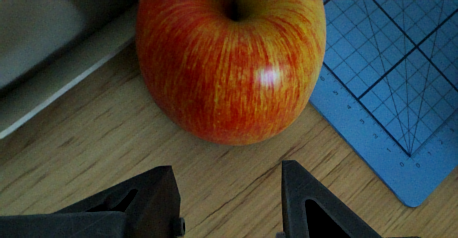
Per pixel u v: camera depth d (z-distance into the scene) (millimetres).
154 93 156
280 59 134
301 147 202
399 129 211
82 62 173
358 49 215
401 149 210
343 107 207
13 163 175
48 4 153
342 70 211
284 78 138
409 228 205
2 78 163
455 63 226
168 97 148
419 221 207
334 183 201
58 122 181
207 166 191
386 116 211
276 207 194
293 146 201
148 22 135
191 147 191
